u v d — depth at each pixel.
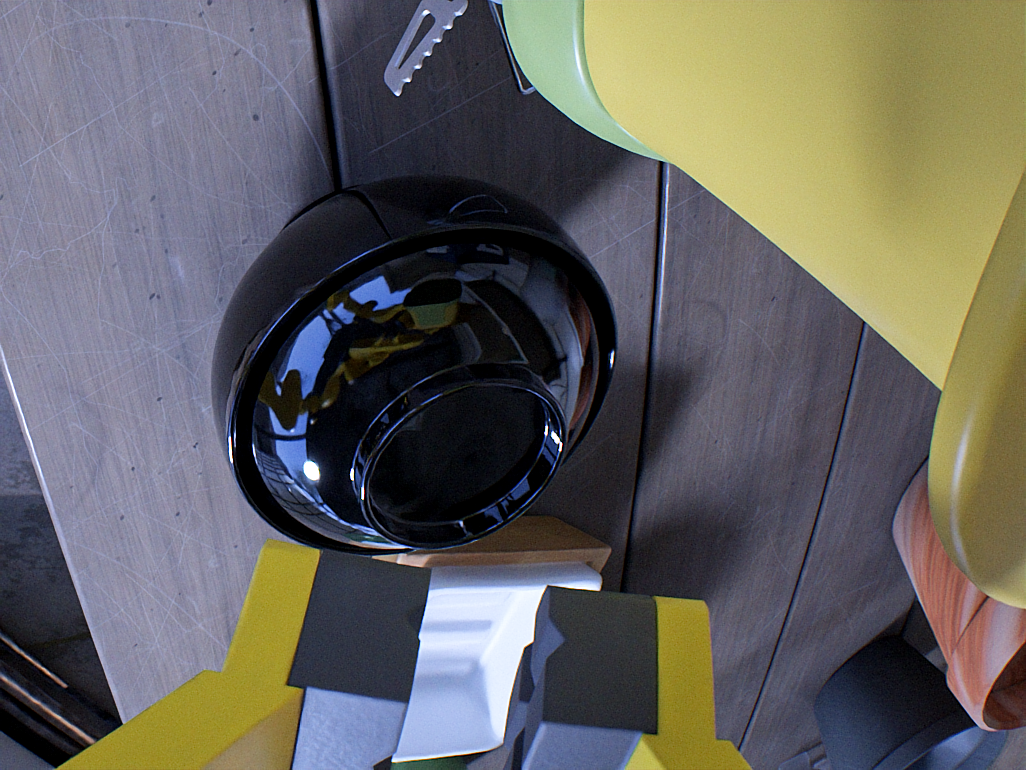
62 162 0.364
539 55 0.148
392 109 0.370
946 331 0.086
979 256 0.080
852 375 0.472
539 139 0.382
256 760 0.082
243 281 0.339
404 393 0.303
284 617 0.089
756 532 0.509
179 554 0.452
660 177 0.403
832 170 0.099
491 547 0.429
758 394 0.460
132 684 0.489
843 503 0.514
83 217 0.374
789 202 0.107
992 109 0.078
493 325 0.301
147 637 0.474
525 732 0.084
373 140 0.374
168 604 0.466
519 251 0.309
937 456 0.060
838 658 0.598
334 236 0.315
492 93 0.372
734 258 0.421
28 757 1.565
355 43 0.357
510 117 0.377
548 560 0.432
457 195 0.316
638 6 0.126
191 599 0.466
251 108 0.363
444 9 0.273
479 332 0.301
